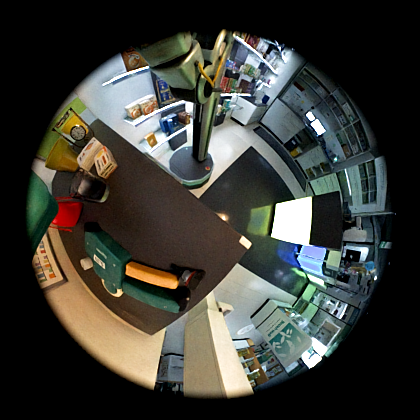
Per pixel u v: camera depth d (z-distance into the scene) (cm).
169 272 11.5
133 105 18.5
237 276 107.0
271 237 122.1
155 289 10.1
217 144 115.7
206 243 13.7
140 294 8.0
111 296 8.2
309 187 173.2
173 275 11.0
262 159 131.6
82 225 8.2
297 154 146.0
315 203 55.8
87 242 6.2
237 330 98.9
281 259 125.8
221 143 117.3
